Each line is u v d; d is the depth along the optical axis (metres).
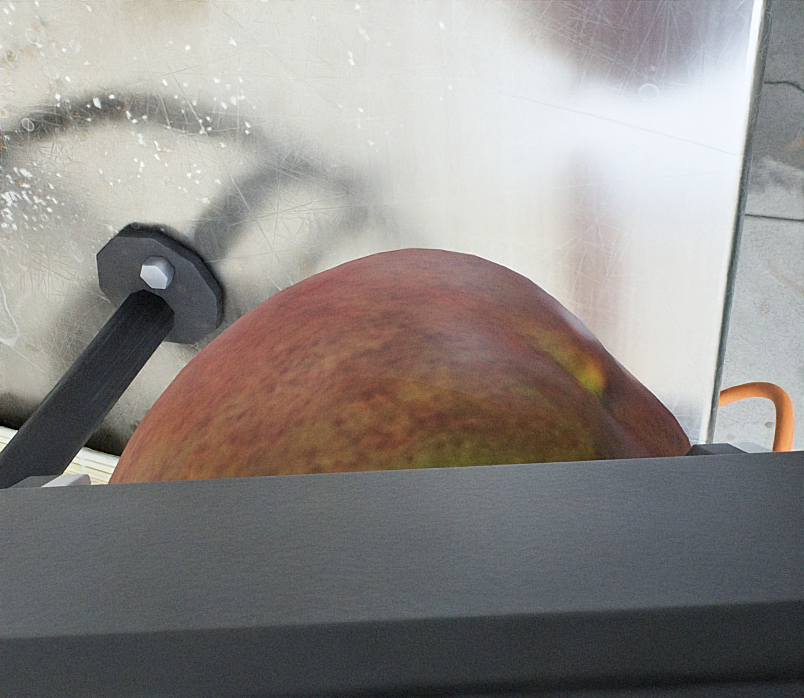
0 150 0.364
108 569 0.051
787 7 1.067
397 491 0.061
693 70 0.258
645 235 0.294
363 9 0.279
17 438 0.331
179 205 0.351
